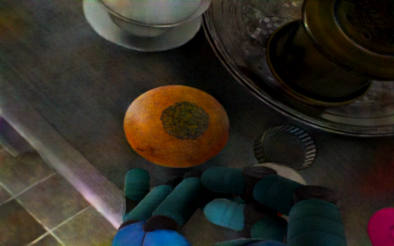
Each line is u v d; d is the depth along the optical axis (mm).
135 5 302
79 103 334
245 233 164
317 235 113
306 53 332
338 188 372
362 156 391
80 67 345
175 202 211
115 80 350
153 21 309
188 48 381
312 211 128
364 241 359
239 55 364
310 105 368
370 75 298
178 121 306
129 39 348
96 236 1108
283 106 348
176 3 311
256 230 157
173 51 376
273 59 368
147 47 345
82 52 351
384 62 297
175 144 306
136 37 353
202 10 321
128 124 316
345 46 293
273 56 368
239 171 166
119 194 305
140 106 315
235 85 381
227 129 333
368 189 380
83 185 301
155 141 306
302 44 333
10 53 333
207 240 322
